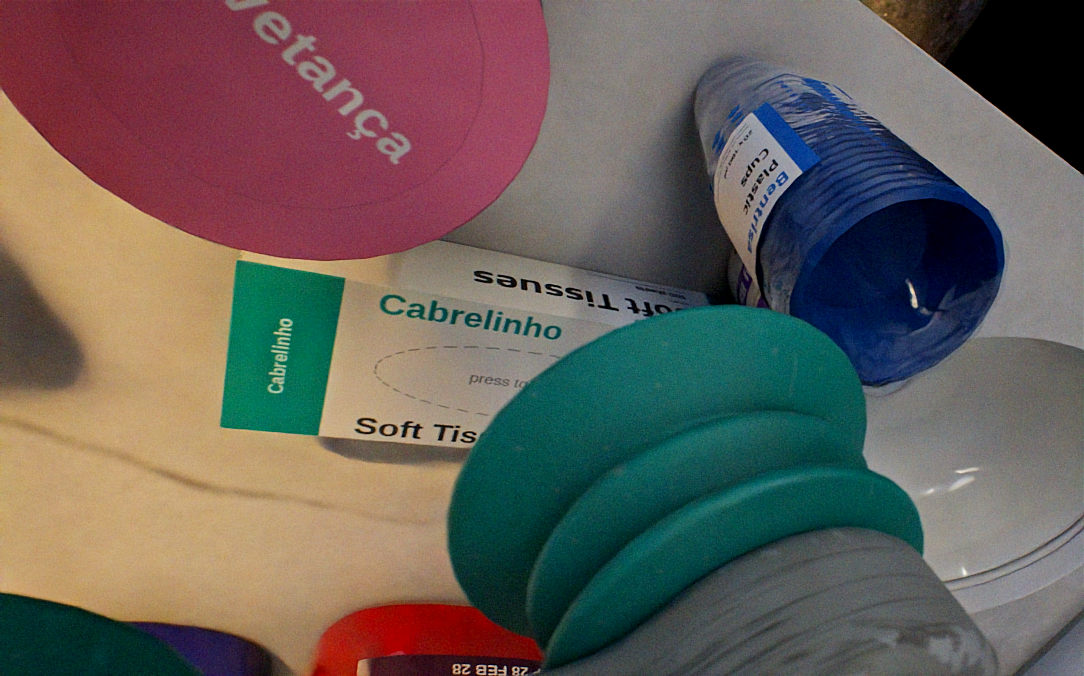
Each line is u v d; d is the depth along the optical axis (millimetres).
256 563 425
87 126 163
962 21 1323
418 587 476
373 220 194
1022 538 785
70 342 328
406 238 199
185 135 170
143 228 312
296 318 303
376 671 429
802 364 54
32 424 342
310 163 181
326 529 428
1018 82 1176
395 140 184
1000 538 791
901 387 780
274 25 163
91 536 383
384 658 437
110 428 355
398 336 321
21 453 348
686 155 371
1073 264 502
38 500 364
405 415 344
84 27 153
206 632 435
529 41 182
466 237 358
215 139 172
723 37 345
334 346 314
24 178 289
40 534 374
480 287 334
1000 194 449
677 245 398
